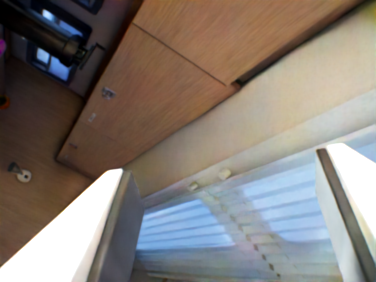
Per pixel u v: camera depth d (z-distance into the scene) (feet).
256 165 2.462
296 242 2.569
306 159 1.973
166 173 3.804
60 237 0.189
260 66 2.534
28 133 6.670
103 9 4.660
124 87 3.318
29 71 6.921
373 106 1.608
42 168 6.641
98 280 0.173
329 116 1.801
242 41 2.229
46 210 6.512
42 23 3.547
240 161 2.541
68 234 0.190
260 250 2.986
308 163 1.980
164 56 2.673
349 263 0.171
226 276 3.841
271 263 2.993
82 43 3.669
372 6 1.722
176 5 2.177
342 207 0.181
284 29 2.016
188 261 4.374
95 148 5.221
